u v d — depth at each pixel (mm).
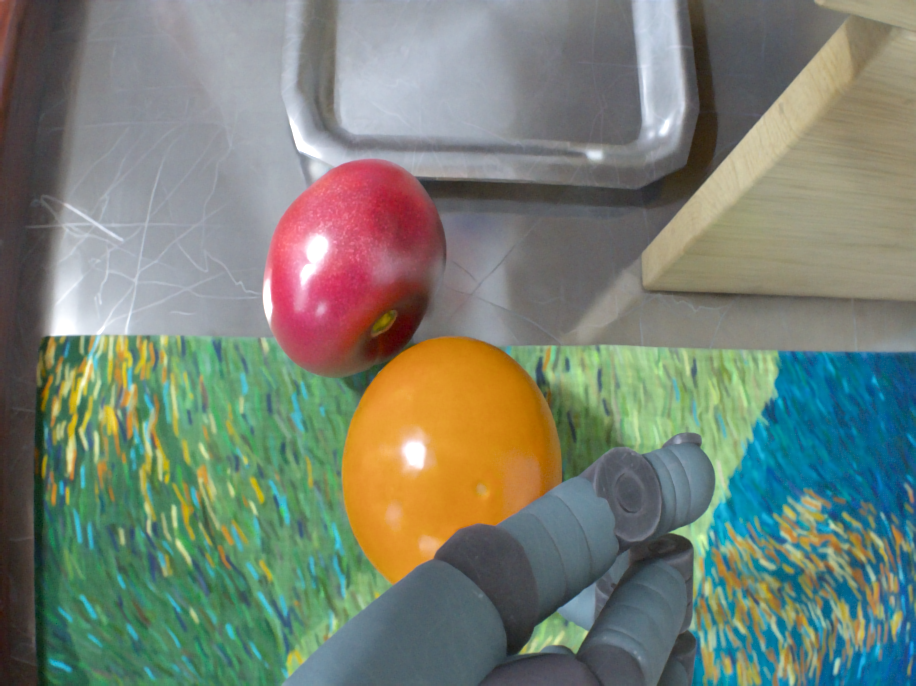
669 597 163
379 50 344
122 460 304
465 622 132
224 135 331
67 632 290
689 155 355
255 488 310
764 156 223
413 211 275
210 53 336
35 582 291
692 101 337
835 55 179
